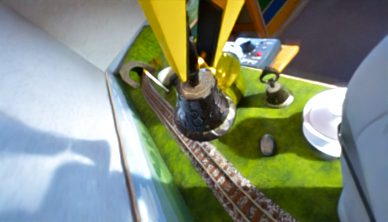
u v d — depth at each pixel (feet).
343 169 0.353
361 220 0.324
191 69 0.270
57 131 1.106
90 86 2.474
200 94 0.369
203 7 0.218
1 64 1.309
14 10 3.155
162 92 2.626
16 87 1.196
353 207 0.339
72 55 3.402
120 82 4.263
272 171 1.033
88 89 2.292
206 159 1.391
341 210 0.548
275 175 1.011
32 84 1.382
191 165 1.476
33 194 0.678
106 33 4.129
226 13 0.200
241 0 0.196
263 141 1.107
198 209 1.219
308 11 5.071
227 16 0.205
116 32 4.226
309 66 4.113
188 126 0.468
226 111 0.462
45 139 0.973
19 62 1.547
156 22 0.165
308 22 4.850
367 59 0.170
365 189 0.316
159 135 2.052
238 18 5.095
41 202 0.673
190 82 0.368
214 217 1.115
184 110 0.424
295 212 0.864
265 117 1.253
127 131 1.736
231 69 1.187
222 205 1.120
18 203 0.616
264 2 4.257
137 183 1.085
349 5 4.271
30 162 0.786
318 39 4.343
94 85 2.672
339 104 0.763
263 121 1.247
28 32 2.576
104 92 2.739
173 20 0.165
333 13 4.458
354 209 0.337
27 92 1.239
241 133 1.316
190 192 1.338
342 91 0.835
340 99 0.753
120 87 3.648
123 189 1.082
